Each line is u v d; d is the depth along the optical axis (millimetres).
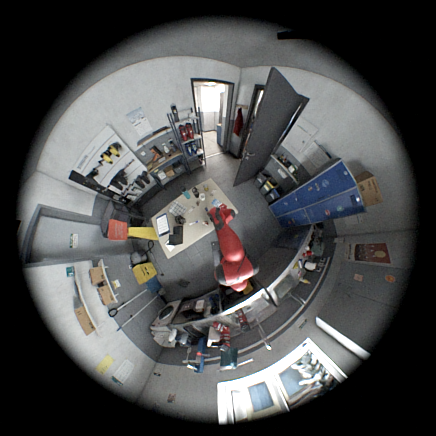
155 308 747
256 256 1560
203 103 1226
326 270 360
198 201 1006
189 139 1070
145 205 1730
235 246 294
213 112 1794
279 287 753
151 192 1604
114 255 666
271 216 1788
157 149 918
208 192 1040
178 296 1234
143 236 838
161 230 895
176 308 877
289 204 1156
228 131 1438
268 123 434
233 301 1125
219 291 1090
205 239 1615
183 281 1360
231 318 561
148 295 864
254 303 694
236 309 585
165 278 1334
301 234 947
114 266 563
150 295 907
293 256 750
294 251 840
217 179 1956
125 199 1202
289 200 1115
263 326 364
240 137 1447
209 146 2386
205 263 1499
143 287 903
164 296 1183
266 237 1664
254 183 1931
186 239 894
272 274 810
